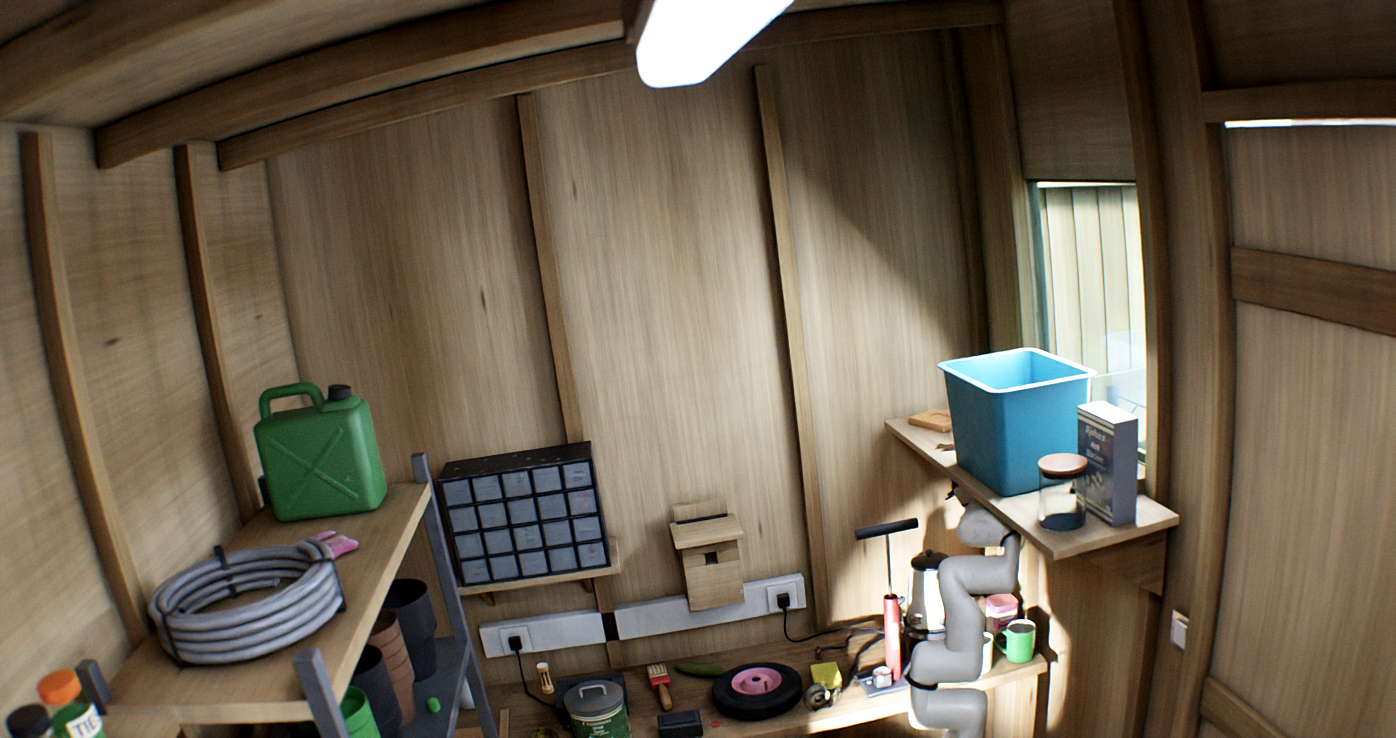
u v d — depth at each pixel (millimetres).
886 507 2577
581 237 2307
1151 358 1599
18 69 656
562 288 2326
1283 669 1267
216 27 948
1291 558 1251
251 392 1898
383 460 2343
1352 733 1055
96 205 1217
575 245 2309
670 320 2383
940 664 1760
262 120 1724
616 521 2469
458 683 1706
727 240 2362
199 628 1016
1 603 812
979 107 2259
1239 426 1387
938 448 2172
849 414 2504
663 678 2378
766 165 2311
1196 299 1471
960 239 2452
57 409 1048
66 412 1056
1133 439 1530
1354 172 993
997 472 1798
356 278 2240
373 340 2278
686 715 2143
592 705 2065
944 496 2599
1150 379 1612
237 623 1033
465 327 2309
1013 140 2075
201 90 1229
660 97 2264
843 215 2393
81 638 993
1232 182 1302
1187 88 1314
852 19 1945
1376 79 861
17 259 961
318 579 1146
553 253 2267
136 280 1363
